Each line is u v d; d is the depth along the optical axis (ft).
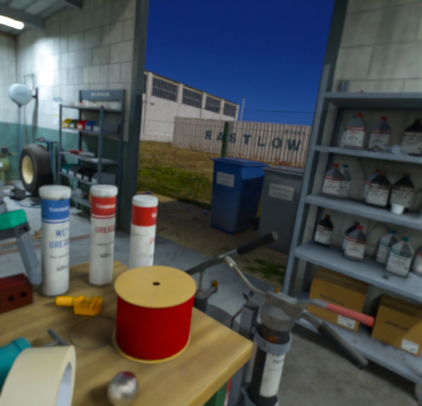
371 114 6.554
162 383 1.456
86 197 12.936
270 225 11.907
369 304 6.939
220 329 1.923
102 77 12.020
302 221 7.815
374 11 6.325
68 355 1.132
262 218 12.074
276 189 11.507
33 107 16.737
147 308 1.507
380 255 6.383
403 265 5.782
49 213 1.904
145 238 2.007
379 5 6.258
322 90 5.753
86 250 9.864
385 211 5.730
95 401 1.321
